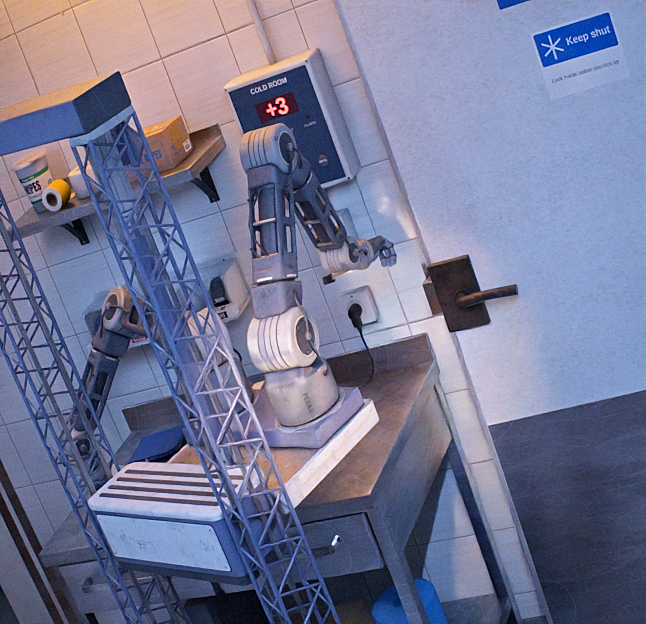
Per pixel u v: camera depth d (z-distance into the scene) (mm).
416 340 3647
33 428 4241
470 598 3899
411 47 3246
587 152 3204
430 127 3312
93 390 3412
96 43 3627
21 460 4314
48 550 3599
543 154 3243
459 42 3201
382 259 3375
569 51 3120
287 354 2866
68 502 4317
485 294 3359
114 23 3586
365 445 3387
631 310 3325
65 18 3628
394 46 3259
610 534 3595
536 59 3155
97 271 3920
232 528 2670
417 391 3531
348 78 3432
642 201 3205
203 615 3768
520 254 3366
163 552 2850
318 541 3271
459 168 3329
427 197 3388
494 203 3335
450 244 3418
